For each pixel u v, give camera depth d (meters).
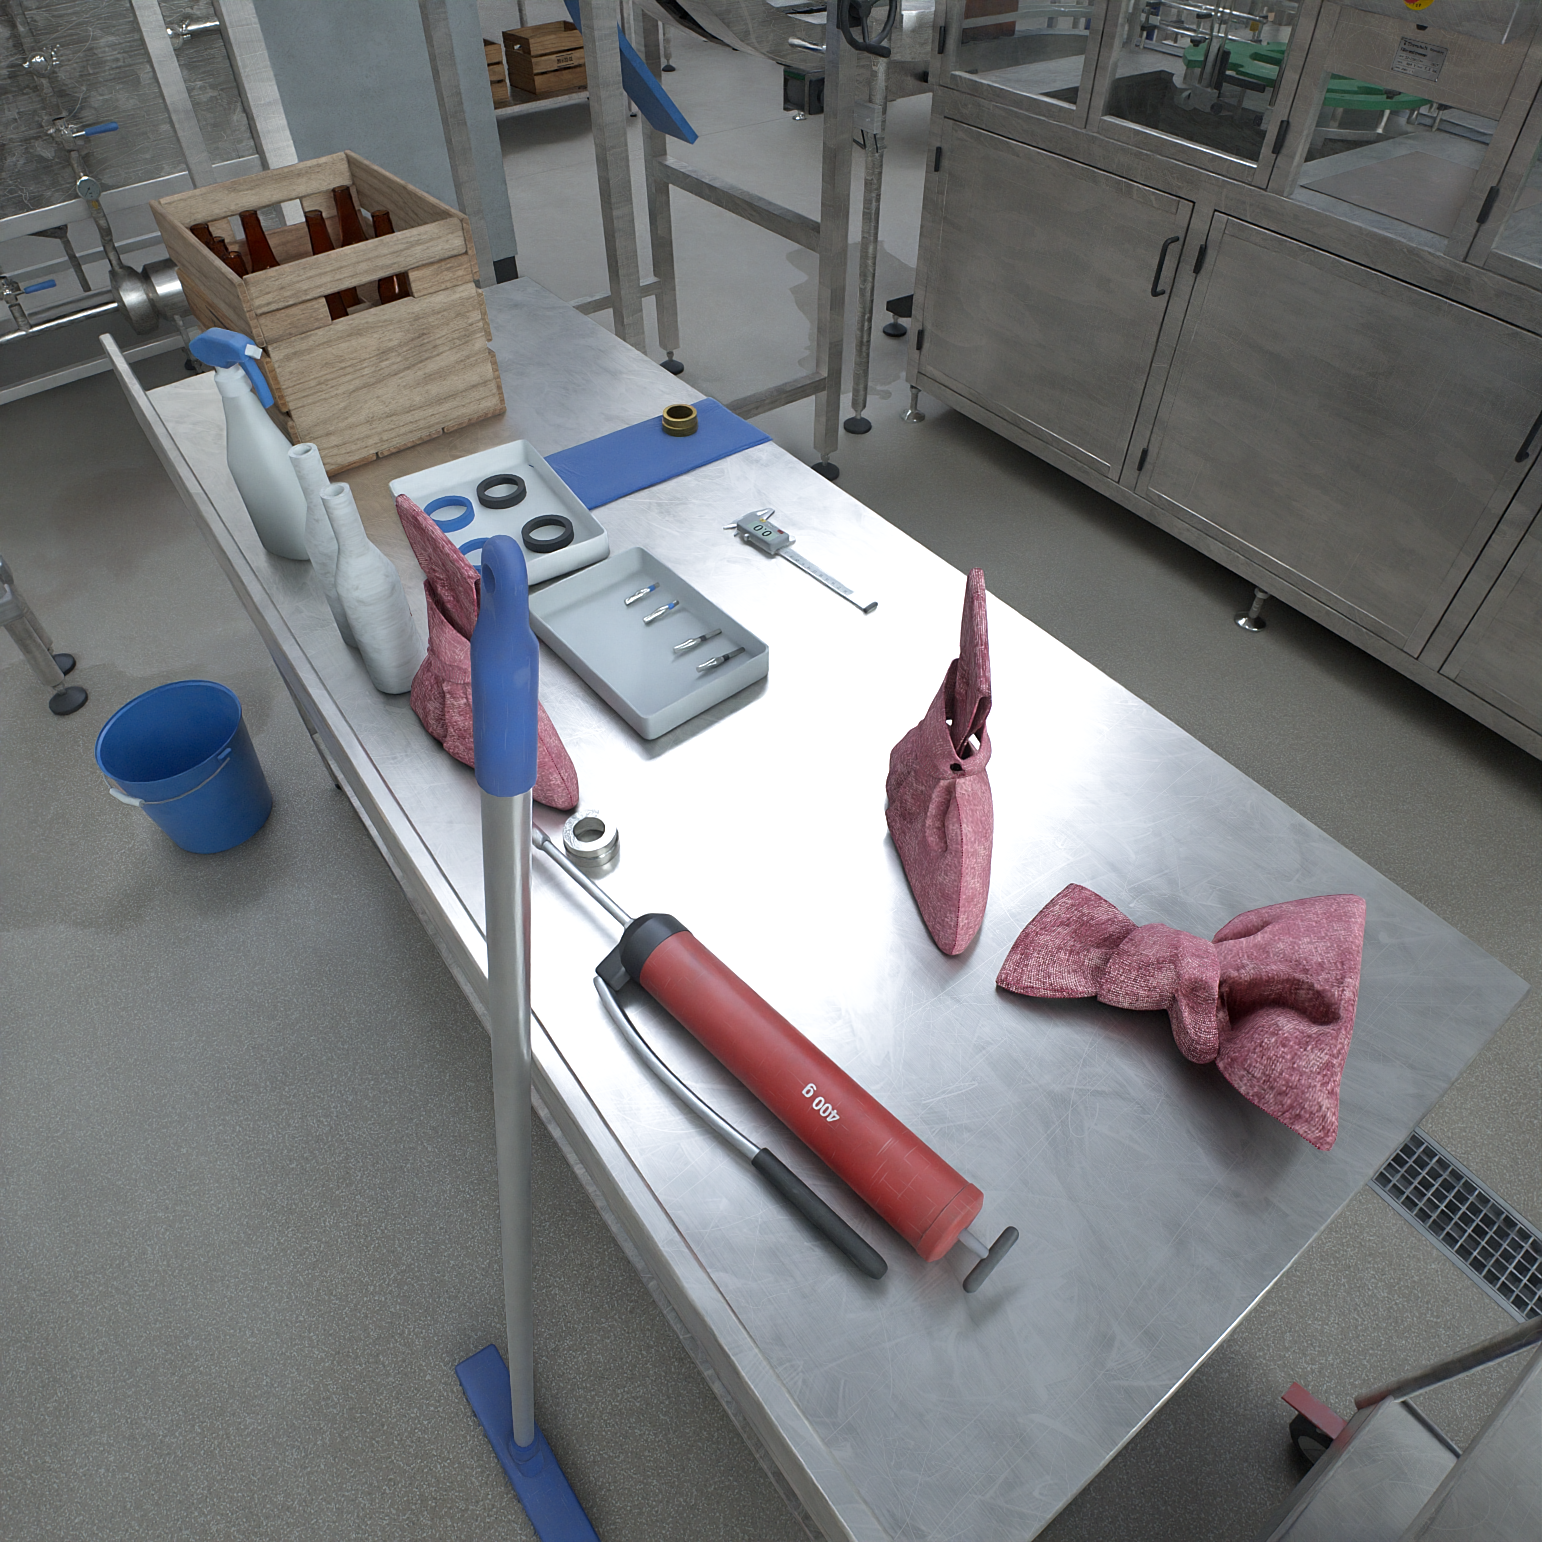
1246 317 2.106
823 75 2.551
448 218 1.219
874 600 1.128
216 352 1.012
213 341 1.003
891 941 0.830
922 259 2.794
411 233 1.194
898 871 0.878
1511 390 1.749
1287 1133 0.715
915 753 0.883
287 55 2.995
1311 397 2.071
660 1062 0.740
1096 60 2.079
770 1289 0.650
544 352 1.549
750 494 1.273
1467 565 1.959
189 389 1.494
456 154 2.543
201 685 1.994
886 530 1.219
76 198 2.890
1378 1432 1.143
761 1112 0.732
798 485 1.287
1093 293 2.393
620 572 1.149
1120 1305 0.640
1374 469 2.031
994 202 2.501
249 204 1.380
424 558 0.848
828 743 0.981
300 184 1.406
